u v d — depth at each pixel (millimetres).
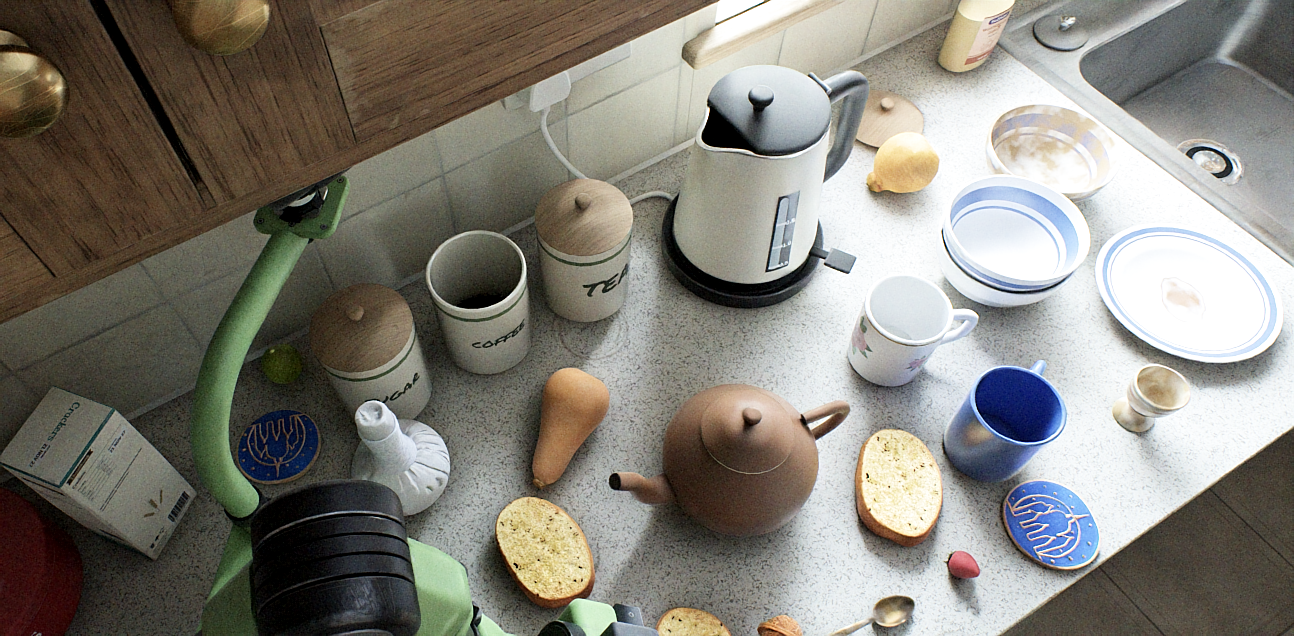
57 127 344
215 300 914
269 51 367
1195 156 1295
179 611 858
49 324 826
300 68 381
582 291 953
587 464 915
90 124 350
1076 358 947
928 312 921
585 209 910
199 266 869
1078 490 870
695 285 1002
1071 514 850
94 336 865
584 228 901
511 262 944
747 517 796
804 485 805
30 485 778
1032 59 1181
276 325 991
